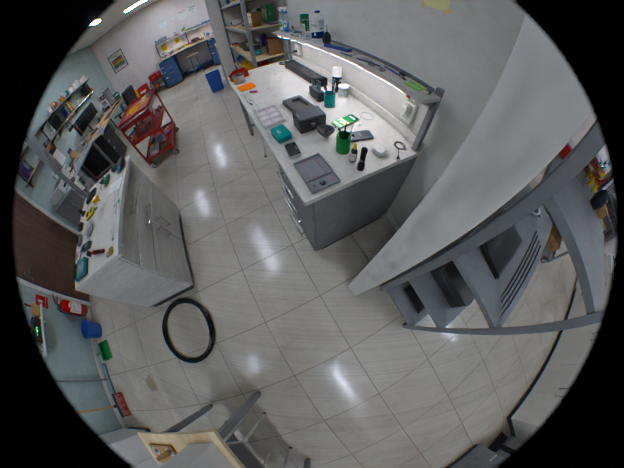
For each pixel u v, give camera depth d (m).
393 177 1.037
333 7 0.722
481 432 0.655
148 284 0.999
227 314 1.336
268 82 1.289
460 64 0.448
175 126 2.271
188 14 2.212
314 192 0.798
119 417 0.645
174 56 2.903
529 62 0.059
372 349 1.208
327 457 0.797
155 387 0.990
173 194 1.841
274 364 1.181
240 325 1.303
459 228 0.278
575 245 0.145
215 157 2.030
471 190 0.225
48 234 0.819
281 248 1.555
